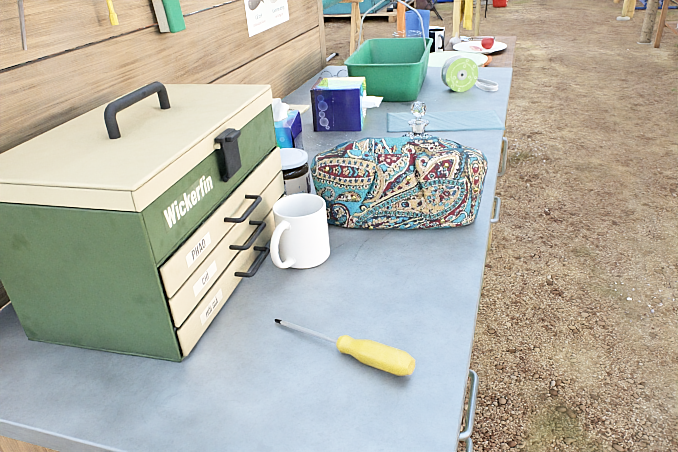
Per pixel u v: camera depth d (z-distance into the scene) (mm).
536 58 5444
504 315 2002
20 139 807
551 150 3344
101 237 603
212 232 720
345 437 564
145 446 570
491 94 1600
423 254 861
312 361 665
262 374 651
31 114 821
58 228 613
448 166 864
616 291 2085
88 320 680
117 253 609
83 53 907
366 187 890
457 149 880
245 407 608
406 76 1535
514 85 4646
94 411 616
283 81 1688
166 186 614
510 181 2993
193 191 676
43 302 685
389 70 1536
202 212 703
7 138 786
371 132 1376
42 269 655
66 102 883
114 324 672
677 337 1845
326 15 8103
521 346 1854
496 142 1263
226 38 1340
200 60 1240
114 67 980
